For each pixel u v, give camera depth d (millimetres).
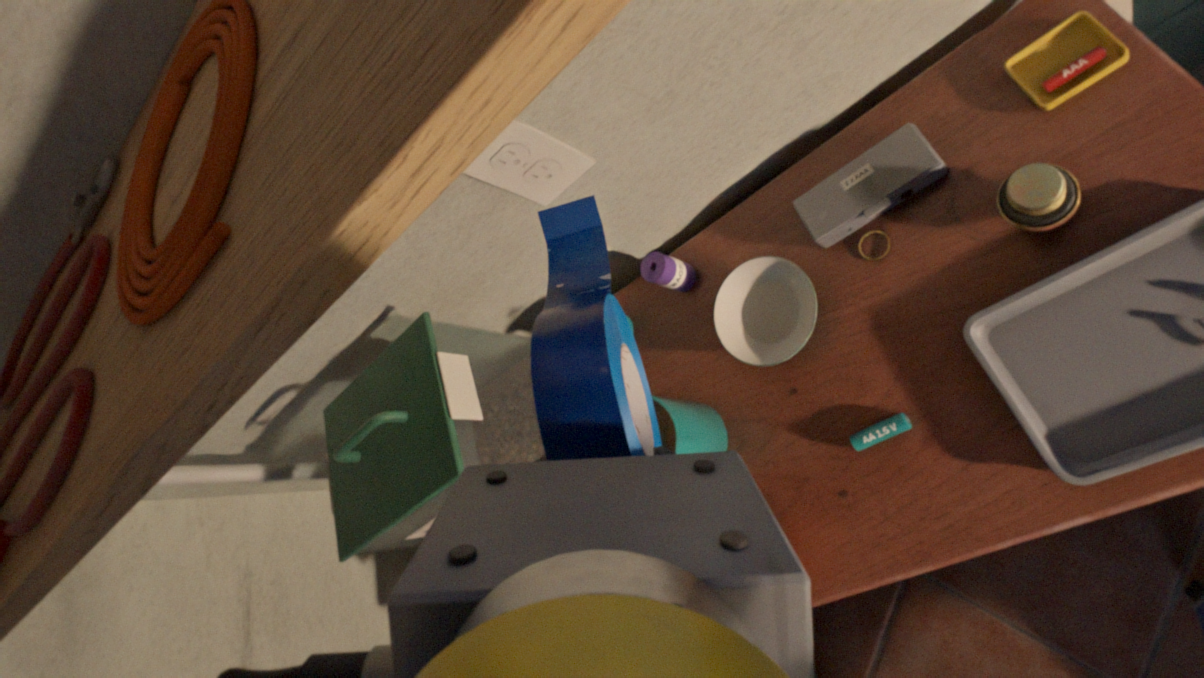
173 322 252
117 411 280
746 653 93
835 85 580
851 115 628
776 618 123
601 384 223
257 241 208
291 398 788
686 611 96
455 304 712
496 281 696
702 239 689
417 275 641
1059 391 451
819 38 521
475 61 140
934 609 1188
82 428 310
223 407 237
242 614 936
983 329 489
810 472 559
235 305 209
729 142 606
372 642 1046
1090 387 440
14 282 487
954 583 1176
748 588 123
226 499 1005
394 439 607
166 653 850
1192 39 1006
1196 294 413
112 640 818
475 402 587
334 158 180
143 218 307
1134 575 1015
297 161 199
